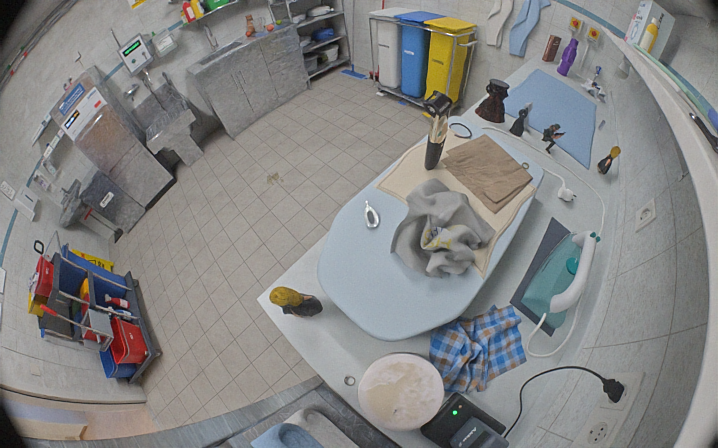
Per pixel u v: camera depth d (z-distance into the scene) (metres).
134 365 0.959
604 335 0.281
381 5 1.772
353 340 0.439
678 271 0.147
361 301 0.391
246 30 1.805
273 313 0.473
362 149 1.944
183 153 1.942
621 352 0.205
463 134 0.570
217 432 0.122
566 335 0.384
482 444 0.215
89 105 0.766
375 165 1.845
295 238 1.585
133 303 1.223
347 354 0.425
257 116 2.295
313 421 0.345
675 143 0.170
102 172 1.208
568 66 0.911
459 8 1.338
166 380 1.071
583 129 0.713
